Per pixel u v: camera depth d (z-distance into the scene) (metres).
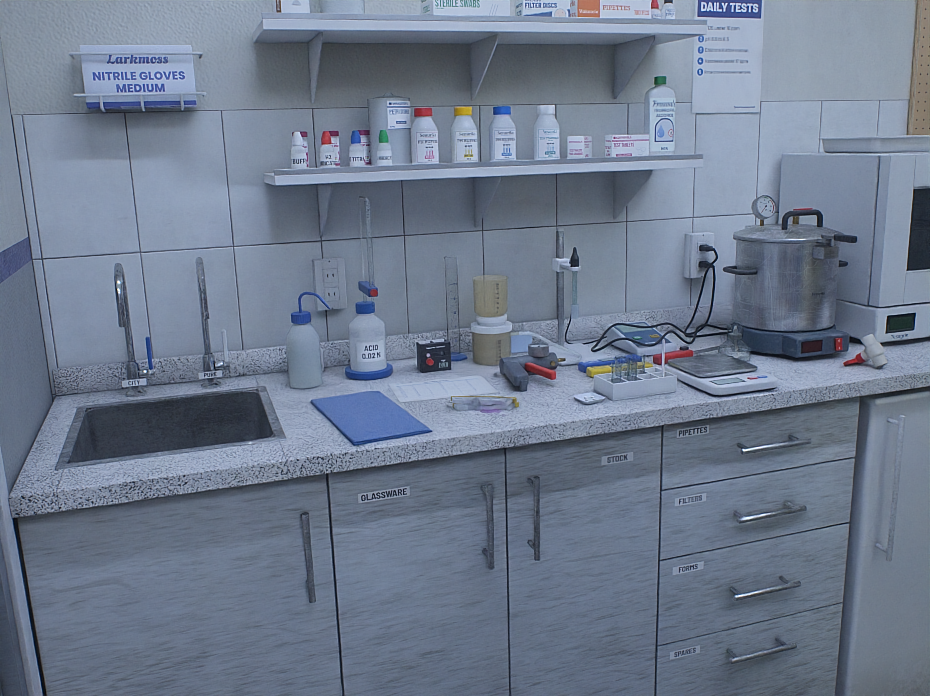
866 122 2.438
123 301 1.720
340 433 1.595
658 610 1.821
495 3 1.901
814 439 1.855
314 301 2.051
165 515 1.447
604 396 1.767
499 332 2.024
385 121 1.894
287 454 1.494
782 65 2.313
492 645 1.708
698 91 2.247
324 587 1.567
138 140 1.856
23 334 1.662
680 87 2.232
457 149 1.918
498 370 2.000
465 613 1.672
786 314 2.006
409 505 1.586
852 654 2.019
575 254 2.023
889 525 1.915
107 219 1.870
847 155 2.106
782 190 2.347
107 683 1.477
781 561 1.900
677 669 1.872
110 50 1.733
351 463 1.505
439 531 1.617
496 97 2.085
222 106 1.895
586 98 2.157
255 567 1.517
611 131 2.198
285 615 1.555
